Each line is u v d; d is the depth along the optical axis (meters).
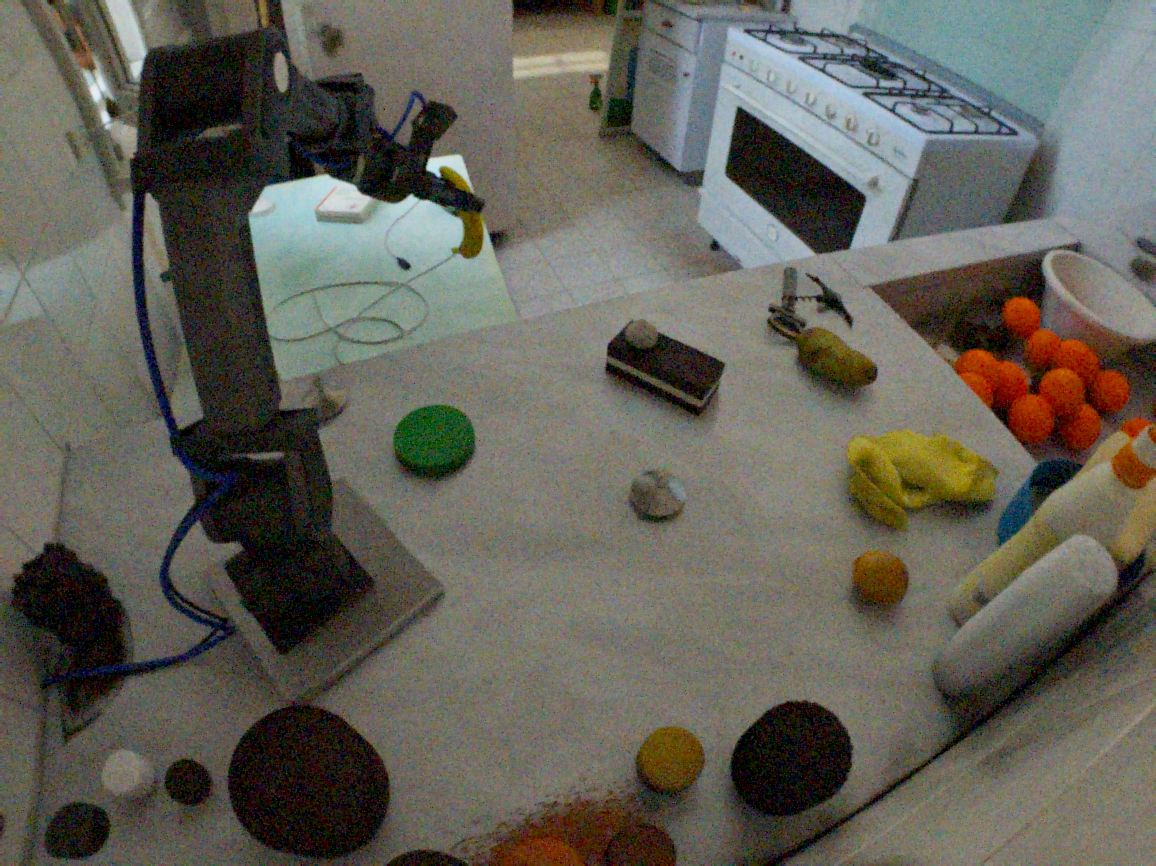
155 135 0.310
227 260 0.329
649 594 0.538
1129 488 0.350
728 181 2.154
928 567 0.557
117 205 0.915
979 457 0.572
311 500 0.402
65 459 0.603
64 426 0.607
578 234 2.549
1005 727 0.335
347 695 0.469
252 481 0.398
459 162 1.386
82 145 0.756
